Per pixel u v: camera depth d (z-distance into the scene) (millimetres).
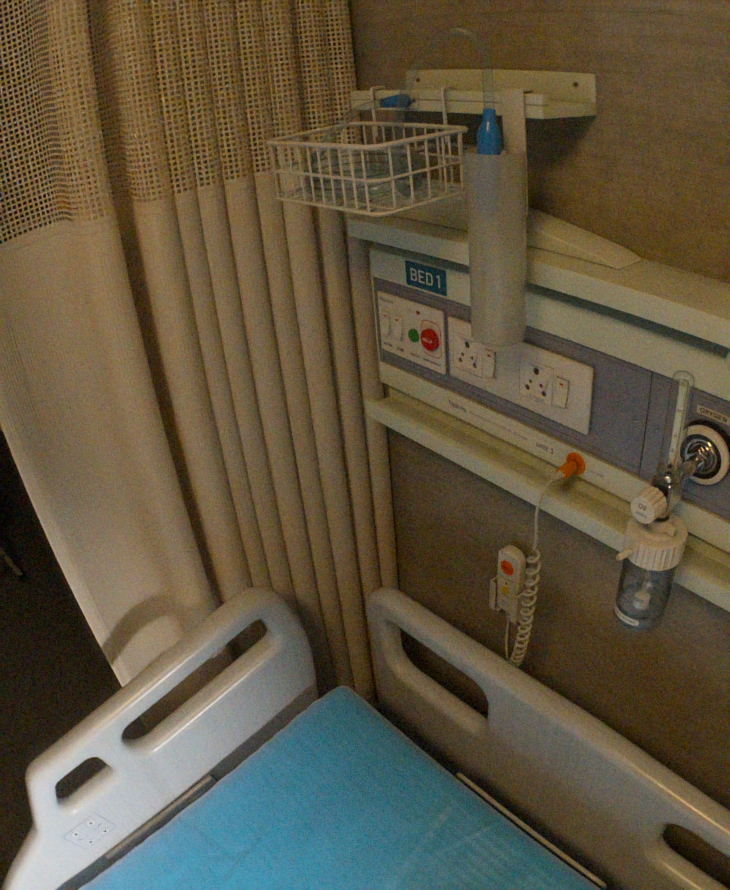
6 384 813
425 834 893
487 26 696
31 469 877
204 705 1030
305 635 1118
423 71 802
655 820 762
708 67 521
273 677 1100
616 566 904
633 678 956
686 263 646
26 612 2440
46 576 2625
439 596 1312
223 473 1002
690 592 809
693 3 494
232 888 885
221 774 1110
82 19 618
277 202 892
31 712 2010
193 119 815
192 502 1079
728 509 653
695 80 539
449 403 951
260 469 1047
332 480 1145
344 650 1350
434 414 1014
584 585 971
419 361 963
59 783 1769
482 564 1157
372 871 864
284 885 874
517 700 918
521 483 845
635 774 768
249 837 950
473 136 797
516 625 1147
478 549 1149
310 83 849
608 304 636
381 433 1192
